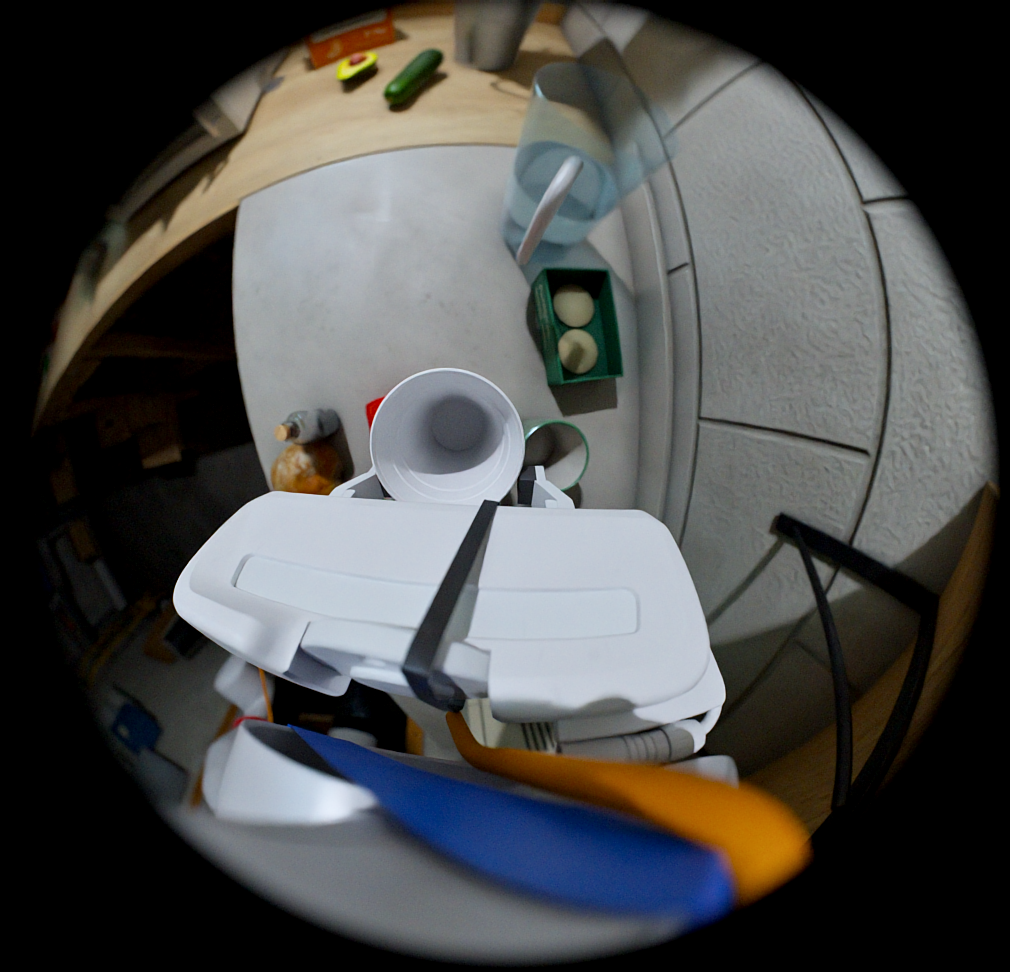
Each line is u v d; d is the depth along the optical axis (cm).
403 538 8.3
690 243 19.6
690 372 26.5
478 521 8.7
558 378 28.0
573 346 28.9
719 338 21.1
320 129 12.0
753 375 18.5
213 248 44.3
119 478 65.9
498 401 12.5
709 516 27.3
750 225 12.2
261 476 101.9
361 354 26.2
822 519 13.4
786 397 15.6
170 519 89.3
